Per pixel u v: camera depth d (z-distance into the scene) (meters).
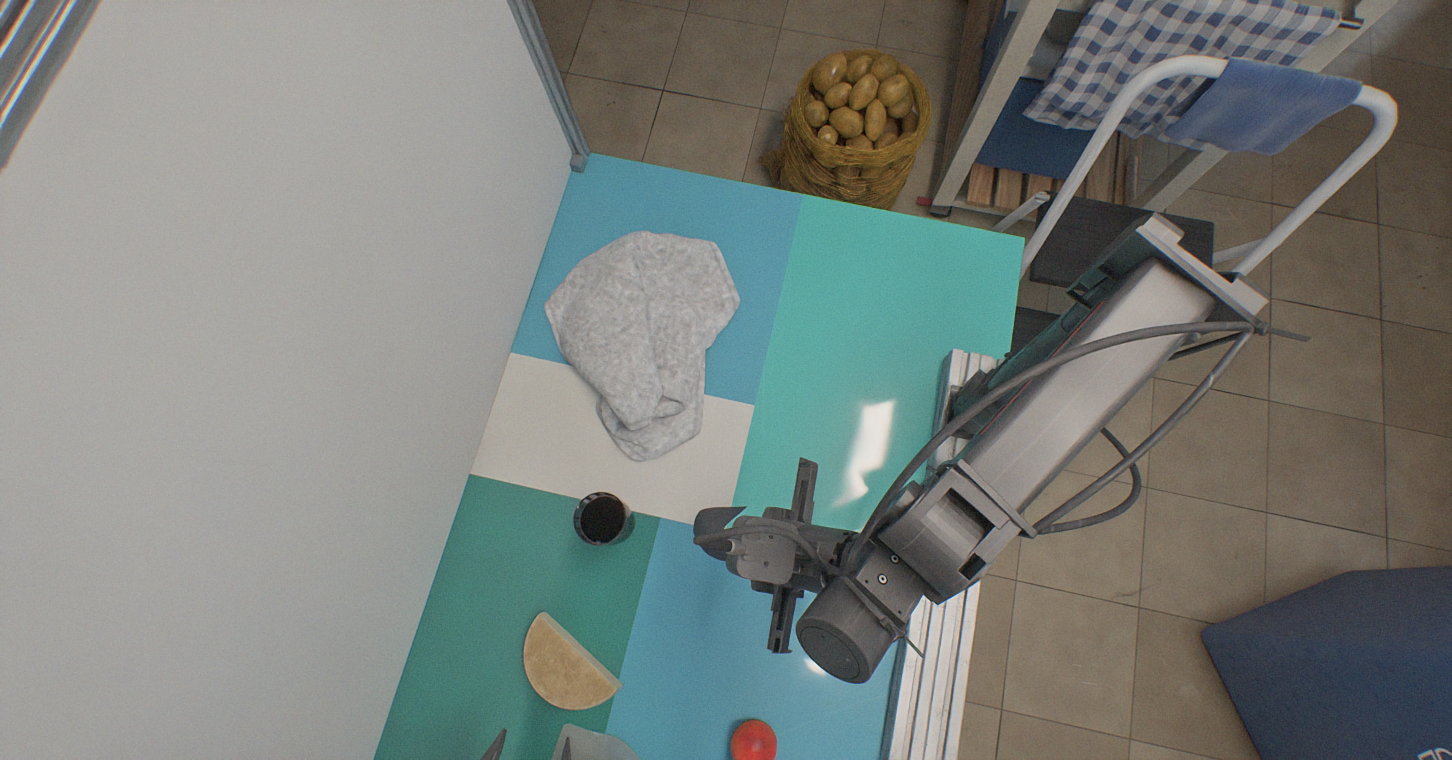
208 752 0.508
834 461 0.849
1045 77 1.358
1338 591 1.392
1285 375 1.657
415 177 0.609
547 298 0.909
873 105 1.359
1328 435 1.617
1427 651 0.963
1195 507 1.573
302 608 0.582
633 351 0.834
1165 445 1.612
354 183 0.534
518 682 0.782
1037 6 1.098
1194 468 1.597
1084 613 1.512
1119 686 1.471
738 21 1.943
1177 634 1.499
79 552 0.378
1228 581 1.529
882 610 0.427
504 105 0.737
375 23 0.518
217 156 0.411
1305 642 1.188
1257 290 0.373
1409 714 1.017
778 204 0.945
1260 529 1.559
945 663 0.748
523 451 0.854
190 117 0.389
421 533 0.759
